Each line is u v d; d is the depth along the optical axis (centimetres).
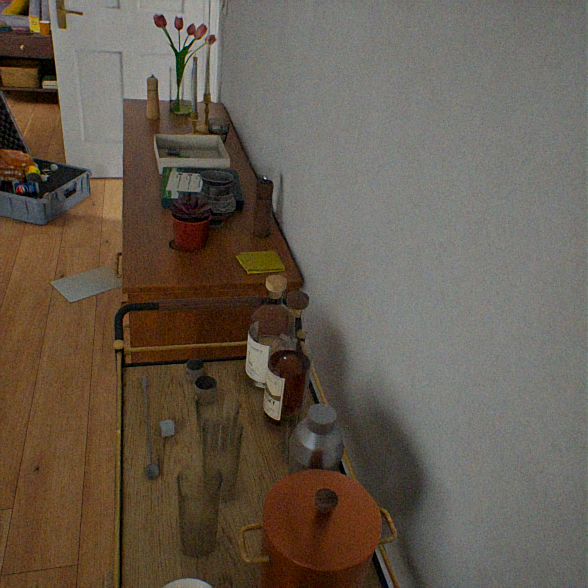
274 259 162.1
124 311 127.1
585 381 58.6
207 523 97.2
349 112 120.3
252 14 212.2
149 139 233.4
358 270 118.7
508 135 69.2
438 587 90.5
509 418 71.1
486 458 76.3
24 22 496.4
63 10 328.7
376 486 113.8
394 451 104.8
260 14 199.1
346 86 121.4
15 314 261.1
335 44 126.9
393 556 107.1
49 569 166.1
